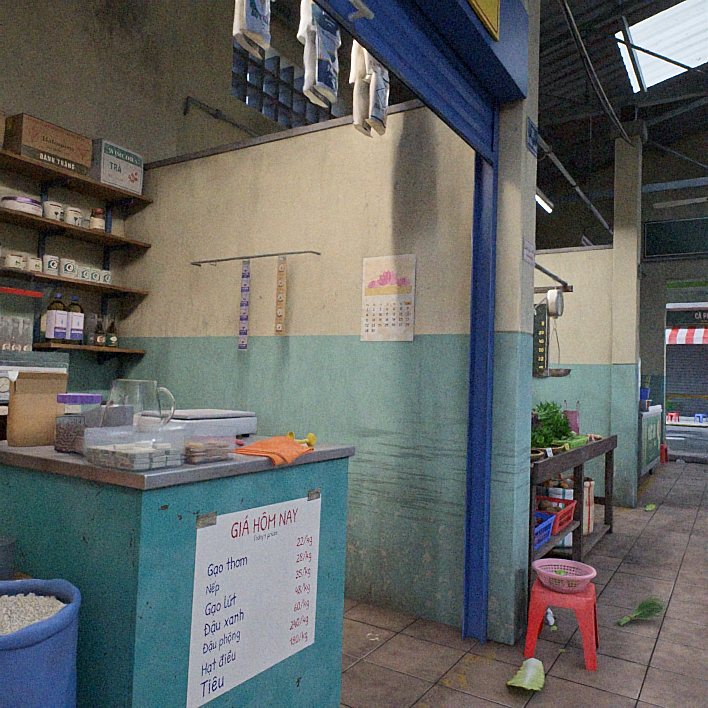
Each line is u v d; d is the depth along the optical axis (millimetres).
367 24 1682
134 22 3974
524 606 2555
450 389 2676
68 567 1295
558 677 2184
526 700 2016
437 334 2724
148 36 4072
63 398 1439
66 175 3304
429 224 2775
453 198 2720
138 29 4003
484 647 2410
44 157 3199
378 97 2564
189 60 4377
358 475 2899
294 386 3129
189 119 4380
